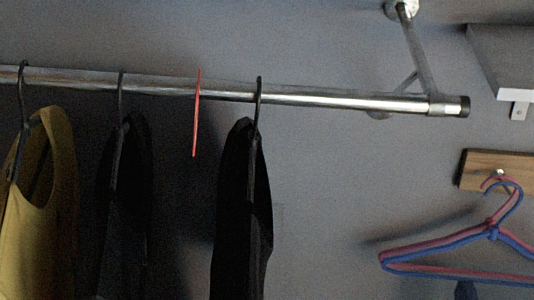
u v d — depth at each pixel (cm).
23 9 143.1
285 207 156.1
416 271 159.6
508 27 134.8
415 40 124.2
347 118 146.2
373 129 146.7
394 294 162.6
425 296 162.1
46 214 120.7
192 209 158.5
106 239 108.2
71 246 148.0
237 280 106.0
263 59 142.7
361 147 148.6
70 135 142.4
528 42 130.6
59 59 146.7
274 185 154.1
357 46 139.9
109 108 150.2
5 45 146.6
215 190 156.0
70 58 146.4
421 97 110.0
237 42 141.7
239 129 134.6
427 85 113.7
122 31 143.0
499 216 152.2
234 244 111.9
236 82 112.3
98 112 150.9
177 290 168.0
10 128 154.4
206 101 147.5
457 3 134.9
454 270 153.7
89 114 151.2
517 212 151.4
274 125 148.3
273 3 137.9
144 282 139.8
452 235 150.3
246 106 147.2
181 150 152.7
